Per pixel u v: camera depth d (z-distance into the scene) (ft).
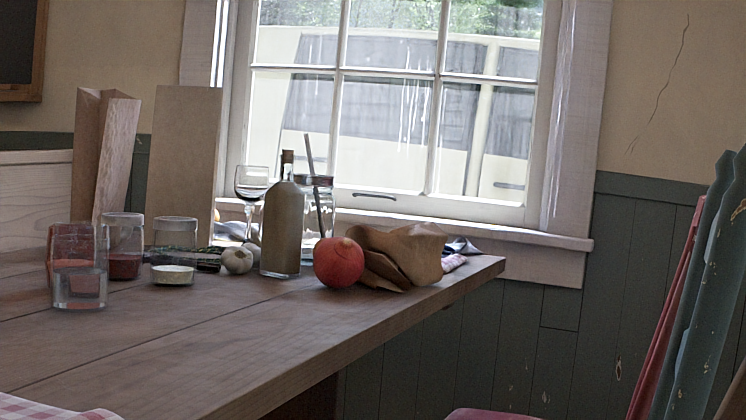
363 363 7.249
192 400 2.308
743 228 2.463
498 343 6.914
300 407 5.820
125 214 3.930
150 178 5.094
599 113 6.199
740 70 5.904
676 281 5.387
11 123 7.554
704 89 6.012
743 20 5.799
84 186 4.684
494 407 7.055
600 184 6.374
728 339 6.436
